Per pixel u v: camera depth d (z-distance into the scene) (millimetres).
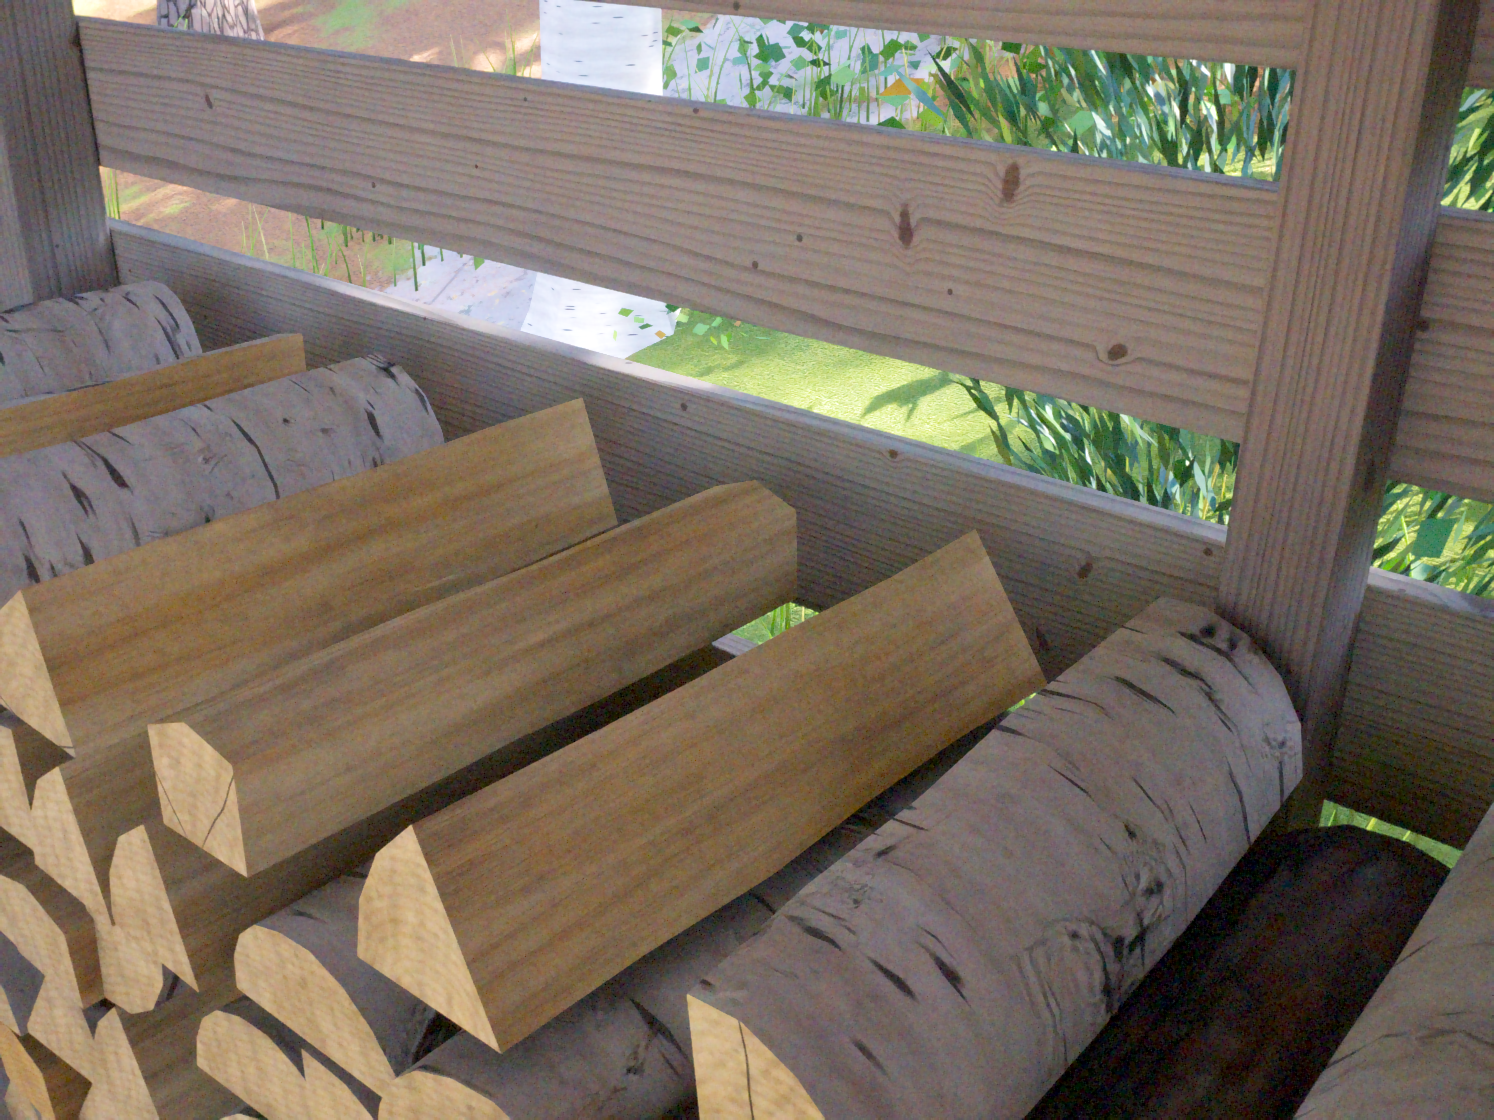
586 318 4004
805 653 582
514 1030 467
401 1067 520
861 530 799
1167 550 688
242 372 910
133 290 1022
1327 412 574
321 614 688
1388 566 2647
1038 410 2450
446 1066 481
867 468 783
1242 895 570
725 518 710
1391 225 538
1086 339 680
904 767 603
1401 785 652
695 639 691
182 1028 683
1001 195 685
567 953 485
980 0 661
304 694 560
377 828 637
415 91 911
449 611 615
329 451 831
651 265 834
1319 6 530
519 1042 487
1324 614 601
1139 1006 527
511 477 769
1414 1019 416
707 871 527
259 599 666
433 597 731
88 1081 767
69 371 959
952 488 753
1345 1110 389
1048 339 693
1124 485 2595
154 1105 668
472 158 898
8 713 647
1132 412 677
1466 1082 380
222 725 540
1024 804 490
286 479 810
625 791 514
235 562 659
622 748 518
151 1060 671
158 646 633
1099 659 573
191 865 579
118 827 617
